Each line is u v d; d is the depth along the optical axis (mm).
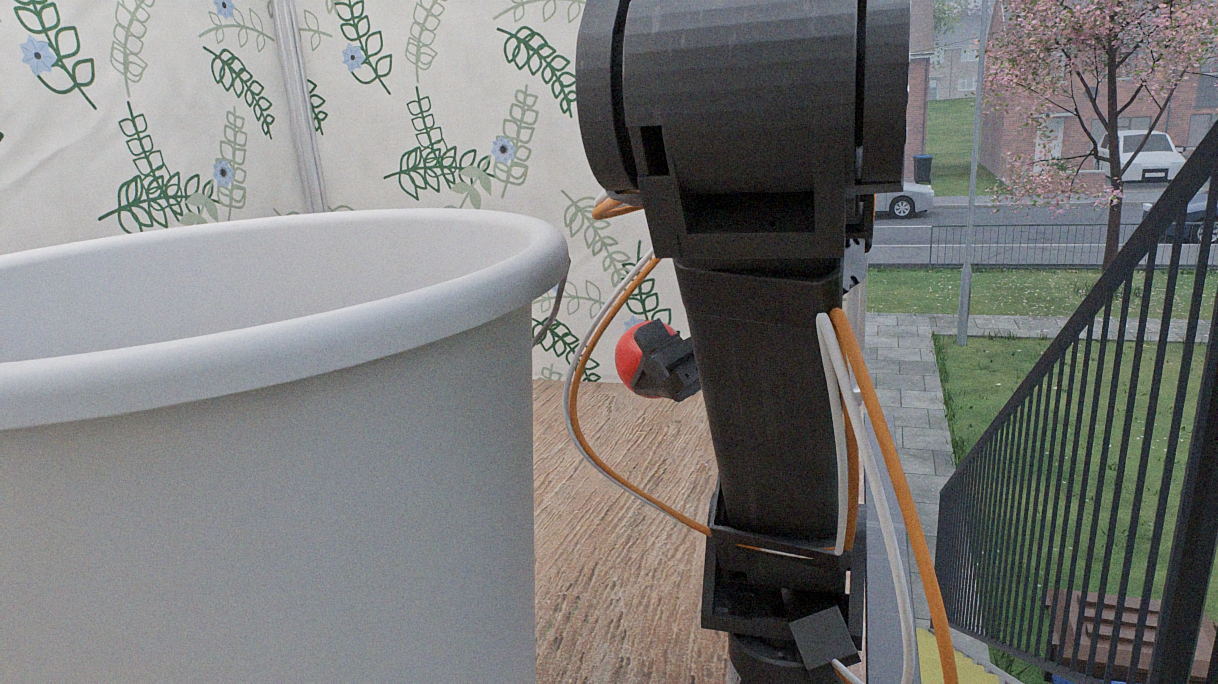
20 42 642
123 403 185
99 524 210
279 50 935
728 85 196
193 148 819
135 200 754
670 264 892
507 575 316
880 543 588
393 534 254
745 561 388
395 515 252
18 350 373
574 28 842
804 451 313
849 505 312
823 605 387
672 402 884
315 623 244
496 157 915
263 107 914
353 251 448
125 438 203
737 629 398
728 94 197
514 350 298
